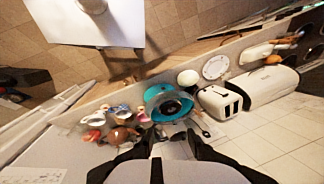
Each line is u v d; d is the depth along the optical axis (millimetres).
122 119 534
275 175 388
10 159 318
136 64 1226
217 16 1143
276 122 543
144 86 474
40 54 911
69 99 660
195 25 1136
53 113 513
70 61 1011
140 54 1165
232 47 477
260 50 470
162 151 634
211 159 81
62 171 397
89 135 498
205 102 562
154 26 1028
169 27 1073
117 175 63
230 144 532
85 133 505
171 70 460
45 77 972
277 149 449
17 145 342
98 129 572
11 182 288
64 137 484
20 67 929
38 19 342
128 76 804
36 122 435
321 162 375
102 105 460
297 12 530
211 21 1159
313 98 581
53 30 369
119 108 450
